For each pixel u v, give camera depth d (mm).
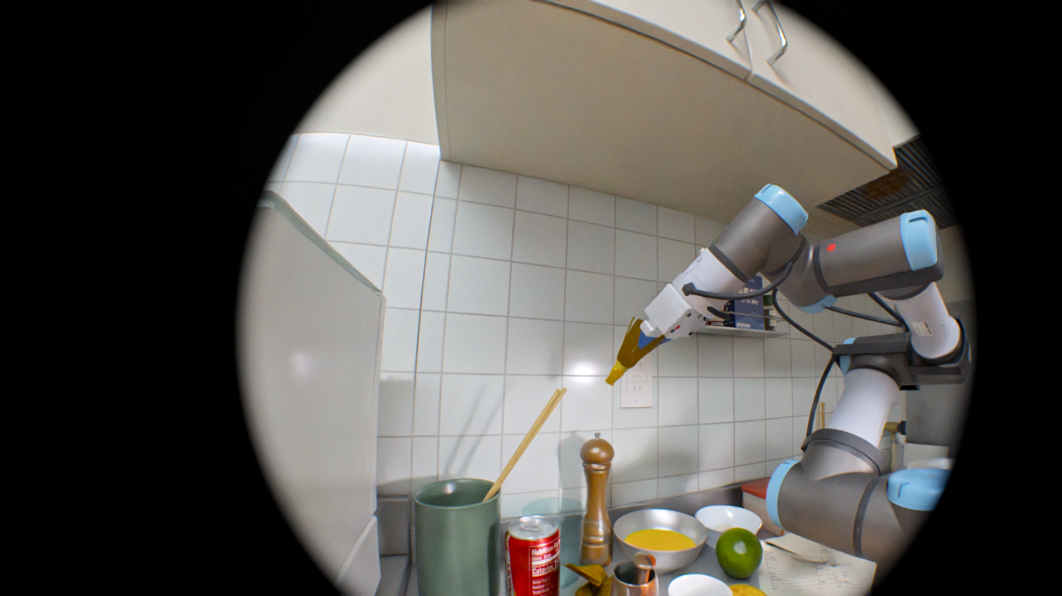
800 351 824
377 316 363
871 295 392
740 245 339
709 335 714
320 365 223
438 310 515
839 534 290
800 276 352
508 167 564
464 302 531
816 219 897
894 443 905
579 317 604
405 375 483
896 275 274
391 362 477
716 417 698
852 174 533
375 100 503
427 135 535
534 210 594
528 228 586
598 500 497
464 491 454
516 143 500
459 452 503
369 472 344
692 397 680
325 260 220
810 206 662
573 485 566
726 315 385
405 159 512
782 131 450
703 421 684
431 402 496
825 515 306
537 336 571
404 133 520
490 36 311
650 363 646
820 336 863
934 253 241
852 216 867
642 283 664
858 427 365
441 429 497
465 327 528
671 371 667
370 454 353
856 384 408
